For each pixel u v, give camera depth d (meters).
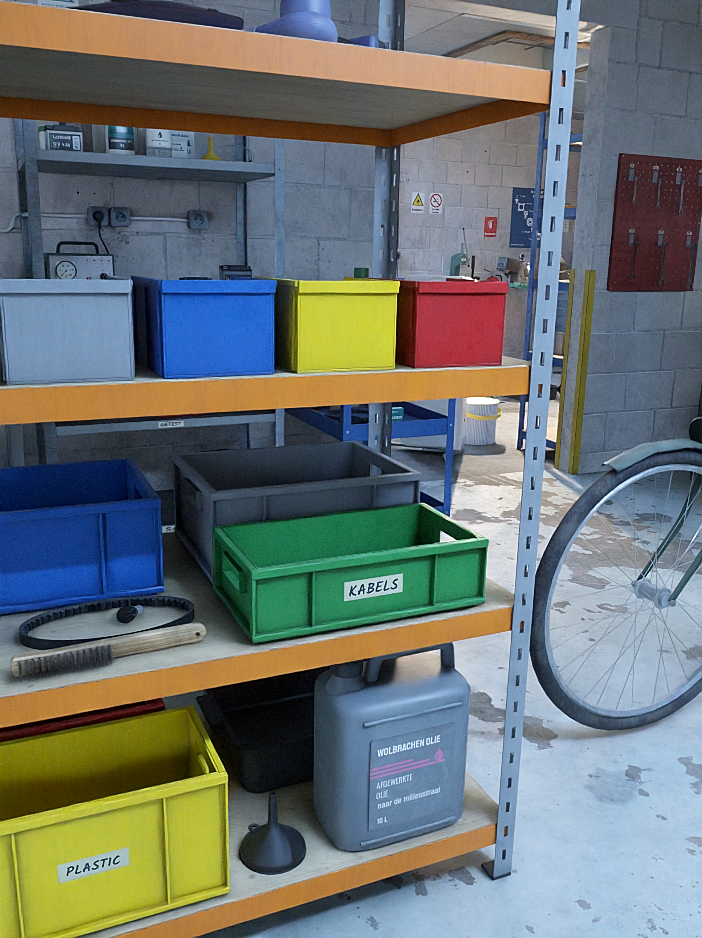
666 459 1.818
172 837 1.255
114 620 1.305
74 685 1.113
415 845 1.435
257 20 3.219
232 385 1.103
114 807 1.192
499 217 8.557
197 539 1.561
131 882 1.245
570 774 1.842
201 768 1.364
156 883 1.263
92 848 1.205
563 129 1.210
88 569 1.349
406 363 1.248
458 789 1.472
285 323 1.179
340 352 1.170
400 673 1.449
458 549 1.331
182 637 1.219
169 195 3.241
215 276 3.387
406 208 8.117
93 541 1.341
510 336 8.954
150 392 1.062
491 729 2.012
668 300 4.379
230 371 1.112
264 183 3.384
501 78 1.156
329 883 1.372
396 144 1.687
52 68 1.181
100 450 3.369
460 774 1.467
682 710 2.113
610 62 3.904
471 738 1.973
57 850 1.184
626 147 4.047
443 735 1.419
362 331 1.176
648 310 4.341
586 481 4.274
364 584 1.287
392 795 1.405
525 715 2.077
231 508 1.426
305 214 3.478
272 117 1.576
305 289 1.122
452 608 1.368
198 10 1.141
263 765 1.538
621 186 4.061
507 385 1.281
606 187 4.054
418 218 8.193
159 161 2.748
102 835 1.207
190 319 1.073
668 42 4.002
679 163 4.171
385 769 1.386
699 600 2.802
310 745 1.568
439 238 8.337
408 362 1.242
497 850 1.508
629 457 1.781
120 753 1.401
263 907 1.329
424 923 1.421
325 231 3.531
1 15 0.899
